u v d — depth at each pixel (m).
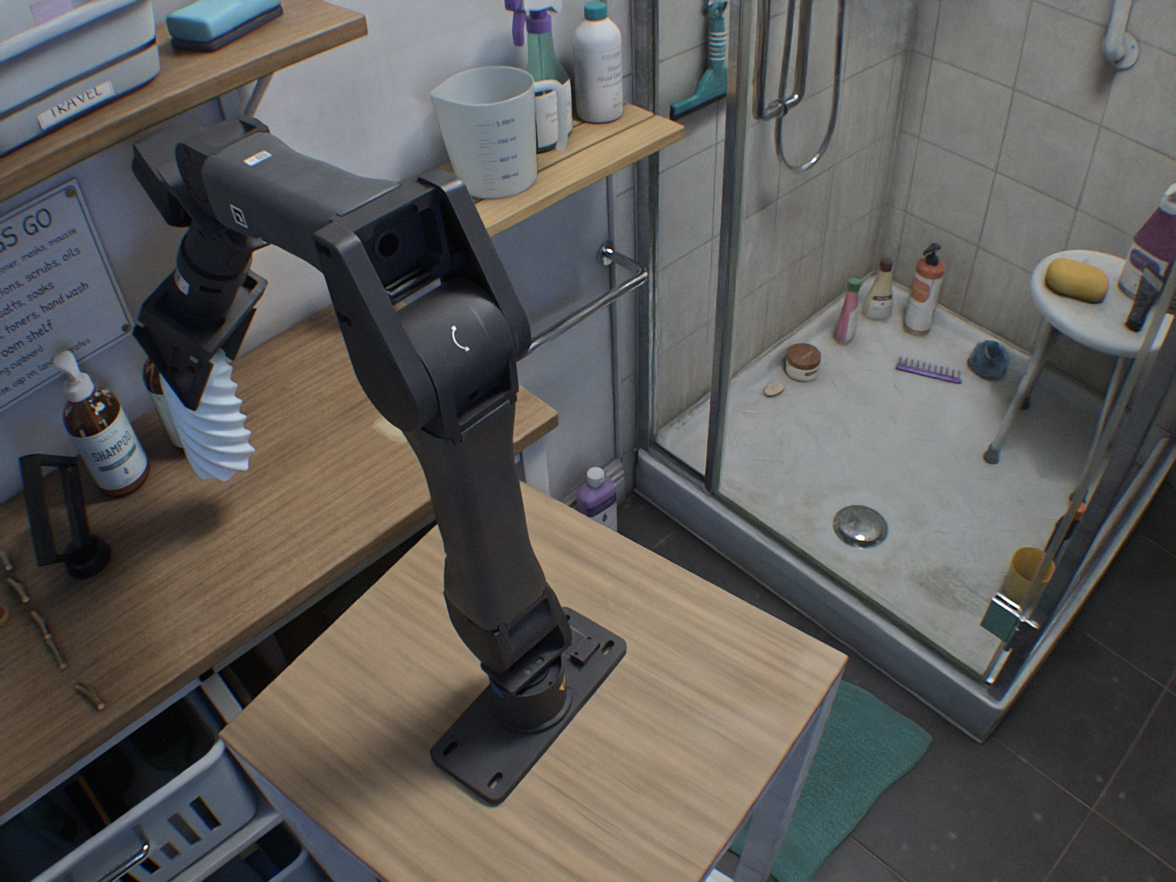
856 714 1.660
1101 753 1.564
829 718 1.660
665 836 0.712
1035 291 1.683
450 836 0.718
